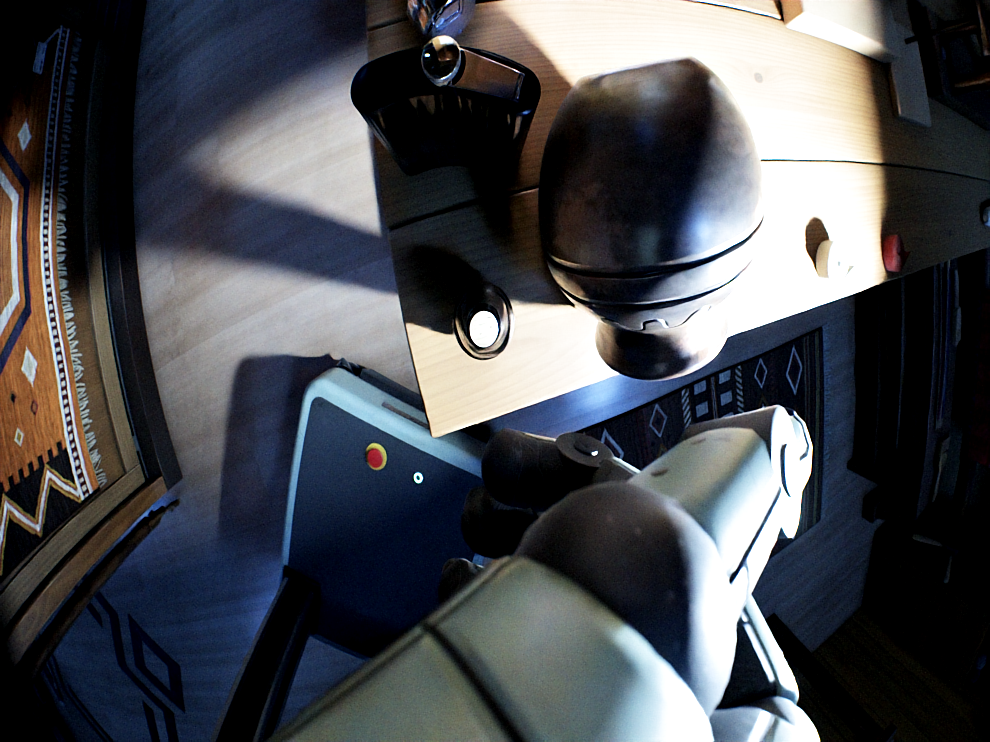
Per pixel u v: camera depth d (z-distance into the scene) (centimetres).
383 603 72.4
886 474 142.6
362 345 85.6
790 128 35.0
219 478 72.9
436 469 72.5
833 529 166.9
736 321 36.3
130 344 48.4
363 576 69.9
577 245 18.9
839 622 192.4
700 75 16.7
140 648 56.5
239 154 62.7
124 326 46.5
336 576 67.5
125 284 45.8
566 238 19.3
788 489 5.1
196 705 70.3
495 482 7.7
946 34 38.9
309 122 69.7
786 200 36.2
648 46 28.6
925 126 43.6
